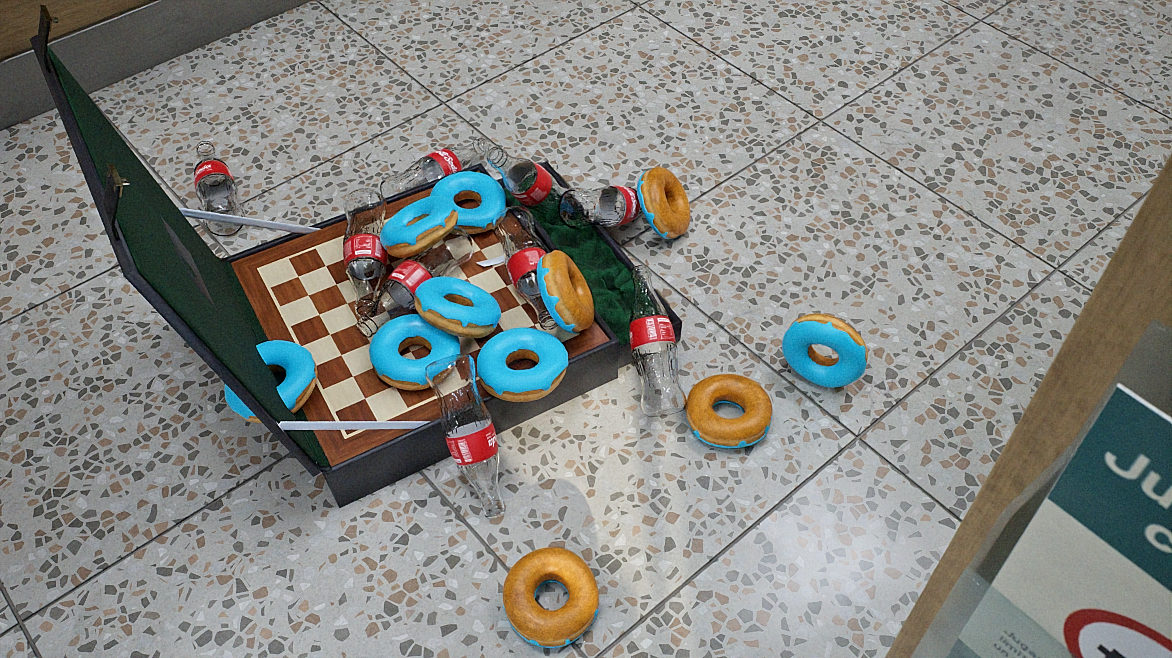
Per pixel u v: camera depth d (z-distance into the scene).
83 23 1.494
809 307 1.278
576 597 0.991
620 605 1.023
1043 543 0.295
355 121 1.512
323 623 1.010
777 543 1.067
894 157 1.463
